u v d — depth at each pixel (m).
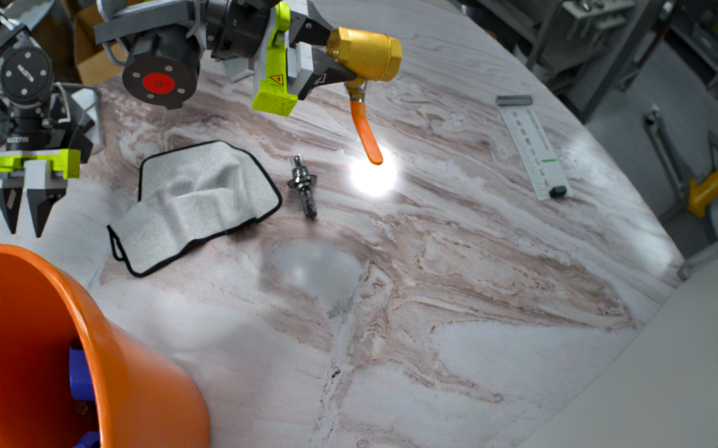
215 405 0.422
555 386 0.419
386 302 0.475
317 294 0.481
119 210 0.538
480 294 0.475
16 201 0.377
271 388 0.432
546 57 1.185
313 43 0.381
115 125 0.614
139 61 0.239
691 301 0.367
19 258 0.211
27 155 0.342
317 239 0.512
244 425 0.412
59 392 0.362
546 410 0.407
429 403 0.421
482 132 0.585
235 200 0.525
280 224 0.522
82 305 0.202
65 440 0.345
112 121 0.619
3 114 1.406
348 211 0.529
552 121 0.599
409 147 0.573
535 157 0.561
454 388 0.427
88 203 0.546
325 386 0.433
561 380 0.422
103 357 0.189
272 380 0.436
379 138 0.581
